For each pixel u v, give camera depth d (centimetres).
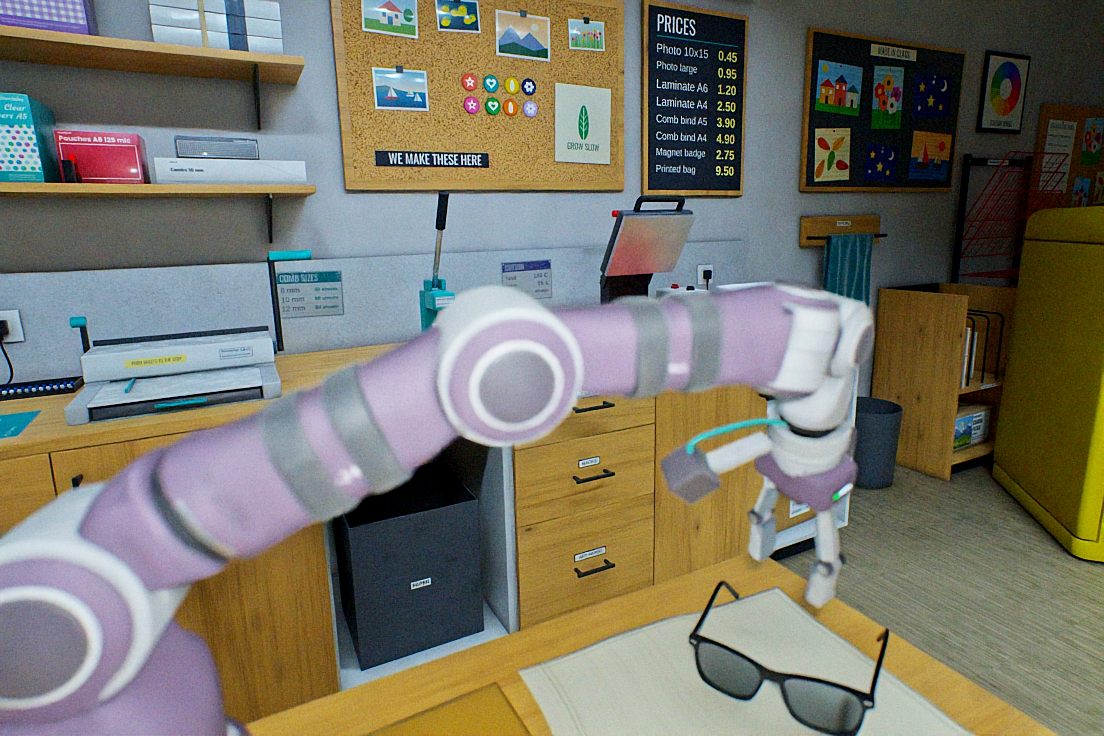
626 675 55.0
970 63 335.0
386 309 213.7
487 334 23.9
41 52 154.7
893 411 310.1
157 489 23.4
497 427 25.0
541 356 24.3
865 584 223.2
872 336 32.8
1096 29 380.9
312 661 155.5
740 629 60.7
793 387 29.4
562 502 181.8
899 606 210.4
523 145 225.9
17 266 168.9
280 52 168.2
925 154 327.3
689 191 262.4
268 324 197.5
